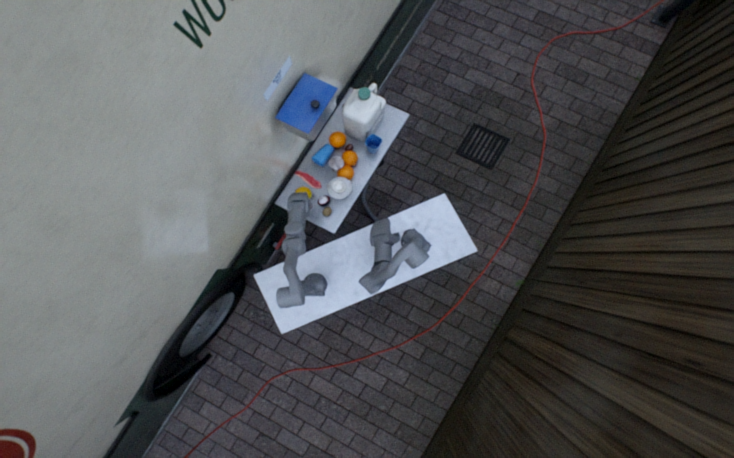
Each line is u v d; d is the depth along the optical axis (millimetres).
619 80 2058
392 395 1931
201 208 955
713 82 1420
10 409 710
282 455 1929
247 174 1097
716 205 1075
